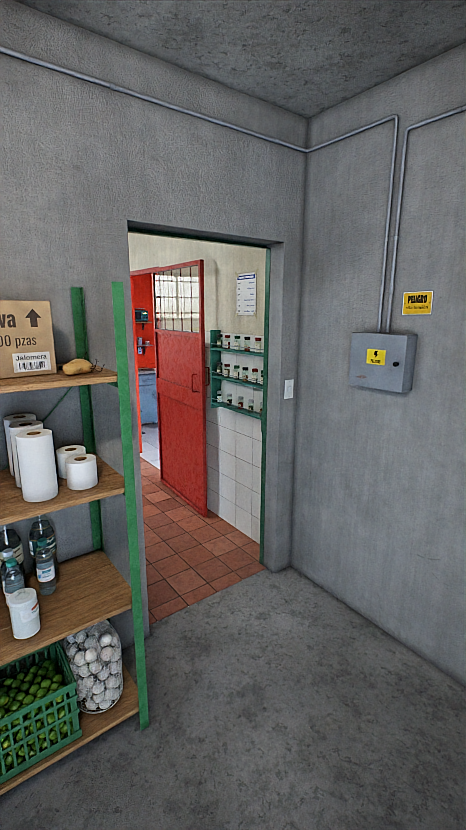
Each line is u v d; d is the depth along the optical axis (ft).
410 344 6.047
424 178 5.733
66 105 4.942
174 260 11.482
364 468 7.252
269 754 5.326
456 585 6.190
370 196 6.429
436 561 6.397
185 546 10.003
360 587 7.710
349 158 6.631
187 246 10.846
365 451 7.184
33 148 4.825
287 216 7.306
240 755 5.312
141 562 6.854
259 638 7.208
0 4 4.397
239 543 10.144
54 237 5.138
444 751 5.374
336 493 7.862
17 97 4.640
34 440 4.233
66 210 5.161
